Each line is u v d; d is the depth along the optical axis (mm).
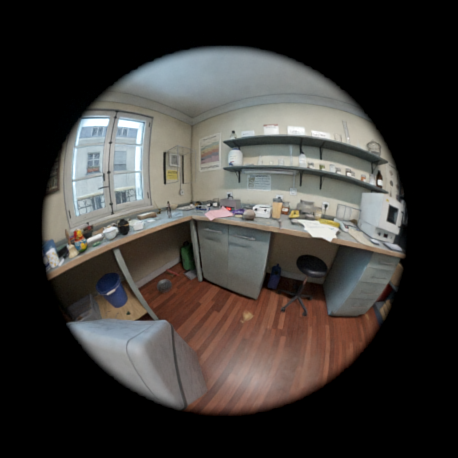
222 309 1005
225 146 1280
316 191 936
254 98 772
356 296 447
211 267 1198
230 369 431
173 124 1099
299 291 926
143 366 84
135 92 355
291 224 759
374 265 334
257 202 1335
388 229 265
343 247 819
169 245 1587
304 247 1182
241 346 622
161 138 1049
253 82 503
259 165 986
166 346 213
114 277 727
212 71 367
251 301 1089
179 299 1091
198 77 433
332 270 959
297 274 1305
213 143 1337
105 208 733
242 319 884
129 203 977
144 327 225
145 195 1139
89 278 559
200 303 1068
